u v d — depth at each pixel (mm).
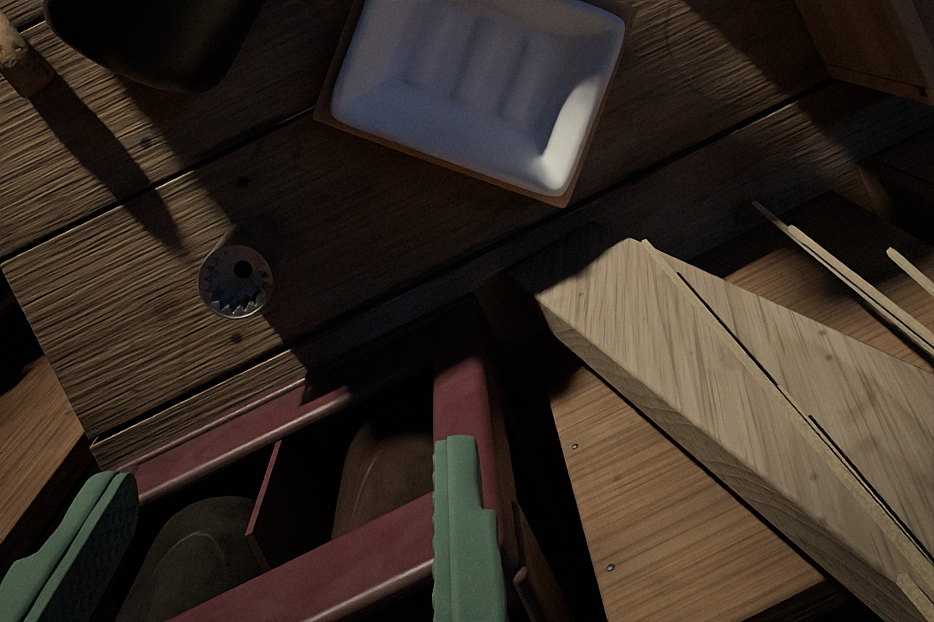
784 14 432
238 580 339
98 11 338
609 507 288
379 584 244
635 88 431
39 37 419
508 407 388
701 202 434
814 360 245
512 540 252
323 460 420
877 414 213
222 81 423
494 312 432
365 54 381
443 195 429
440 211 430
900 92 363
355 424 401
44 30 419
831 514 191
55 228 423
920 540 174
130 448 428
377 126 377
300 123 425
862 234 380
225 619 261
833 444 211
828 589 225
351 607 242
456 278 431
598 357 316
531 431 413
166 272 426
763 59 433
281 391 421
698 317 296
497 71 406
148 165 423
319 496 395
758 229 430
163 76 348
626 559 262
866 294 257
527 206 431
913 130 437
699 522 263
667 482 286
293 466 383
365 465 349
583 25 388
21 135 421
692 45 431
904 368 225
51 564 188
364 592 244
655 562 256
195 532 362
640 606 243
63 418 539
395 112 388
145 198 424
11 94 420
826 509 193
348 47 377
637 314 318
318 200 427
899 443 201
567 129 387
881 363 231
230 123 424
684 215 434
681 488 280
